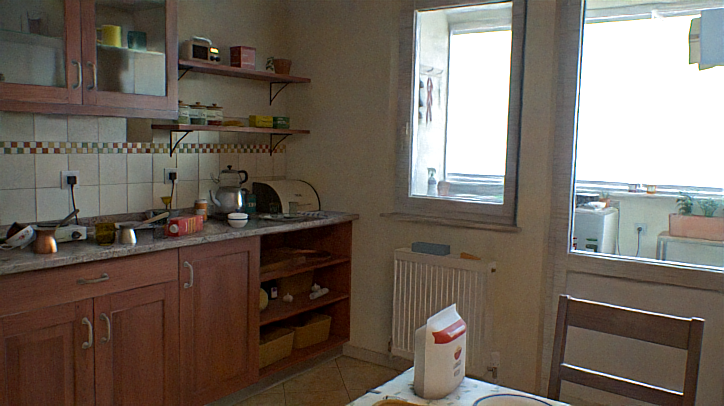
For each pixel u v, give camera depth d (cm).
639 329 169.3
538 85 305.5
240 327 300.6
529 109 308.9
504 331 324.3
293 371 347.3
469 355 321.7
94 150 291.4
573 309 180.8
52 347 222.7
